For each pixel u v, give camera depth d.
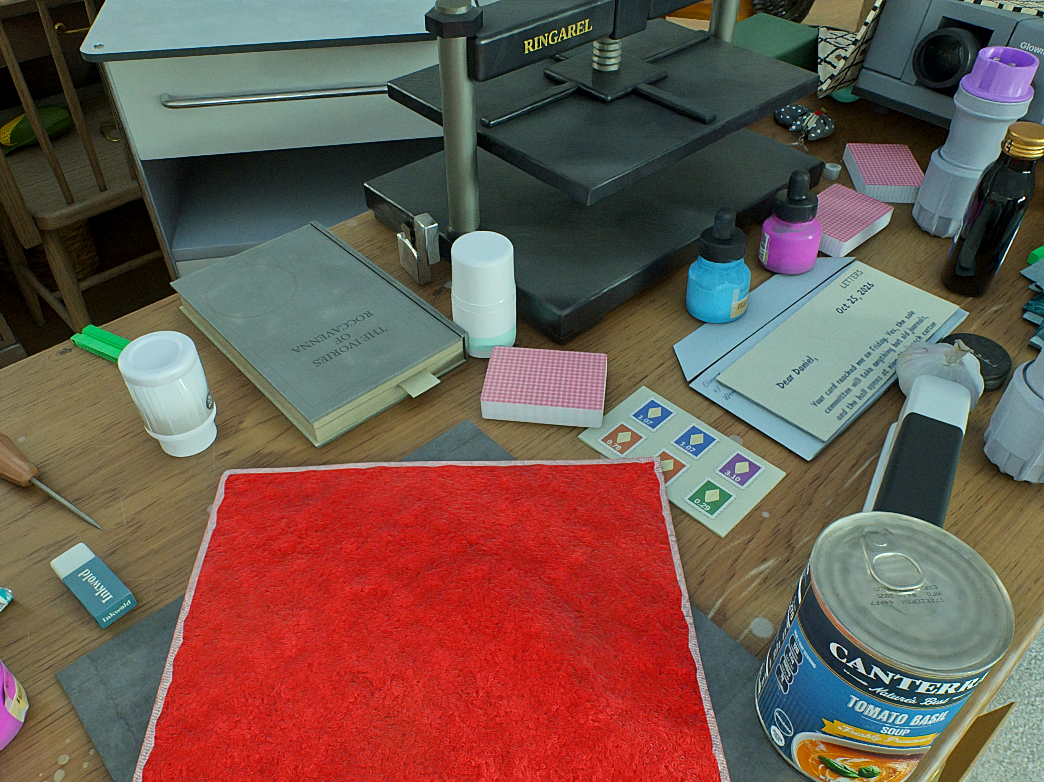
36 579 0.516
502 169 0.805
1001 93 0.690
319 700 0.452
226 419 0.616
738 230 0.670
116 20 0.992
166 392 0.541
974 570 0.390
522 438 0.602
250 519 0.543
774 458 0.588
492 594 0.493
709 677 0.466
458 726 0.441
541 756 0.430
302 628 0.483
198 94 0.989
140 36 0.956
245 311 0.662
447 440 0.597
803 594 0.391
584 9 0.645
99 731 0.444
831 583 0.380
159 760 0.429
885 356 0.653
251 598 0.498
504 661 0.467
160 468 0.581
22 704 0.446
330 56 0.985
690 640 0.478
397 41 0.965
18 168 1.584
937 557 0.395
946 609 0.373
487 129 0.668
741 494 0.561
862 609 0.371
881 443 0.599
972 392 0.590
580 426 0.608
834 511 0.554
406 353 0.625
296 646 0.475
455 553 0.518
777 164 0.812
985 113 0.699
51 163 1.416
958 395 0.544
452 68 0.610
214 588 0.503
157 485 0.570
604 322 0.698
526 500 0.552
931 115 0.827
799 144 0.909
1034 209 0.827
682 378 0.648
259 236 1.145
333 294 0.678
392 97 0.739
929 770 0.433
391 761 0.428
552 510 0.546
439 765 0.427
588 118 0.682
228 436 0.604
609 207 0.755
